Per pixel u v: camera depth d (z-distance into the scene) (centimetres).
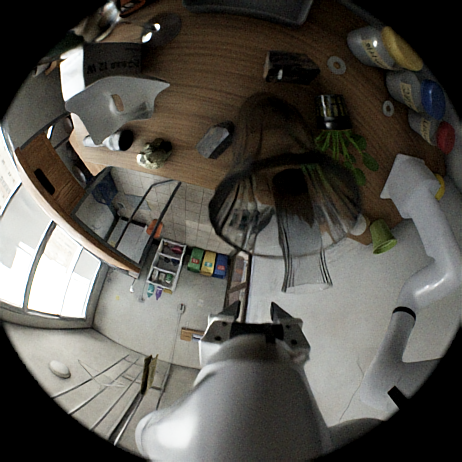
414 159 10.8
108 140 17.9
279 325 10.7
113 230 196.8
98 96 8.5
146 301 205.1
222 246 246.3
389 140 12.4
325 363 33.3
